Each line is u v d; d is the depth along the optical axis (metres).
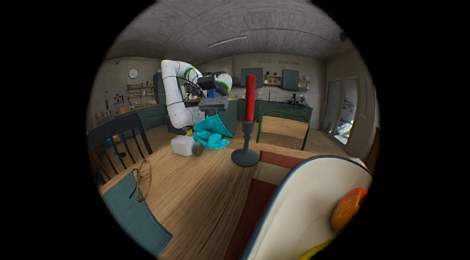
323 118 2.319
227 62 3.215
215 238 0.055
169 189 0.114
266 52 2.457
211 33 1.490
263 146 0.281
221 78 0.363
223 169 0.184
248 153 0.217
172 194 0.107
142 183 0.101
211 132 0.362
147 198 0.078
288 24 0.801
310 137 1.951
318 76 1.944
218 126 0.291
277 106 2.617
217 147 0.263
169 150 0.234
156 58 1.959
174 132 2.049
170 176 0.144
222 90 0.323
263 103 2.780
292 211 0.068
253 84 0.152
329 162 0.085
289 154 0.230
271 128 0.568
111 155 0.642
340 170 0.069
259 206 0.100
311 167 0.091
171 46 1.633
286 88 2.490
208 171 0.175
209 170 0.178
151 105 2.146
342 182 0.058
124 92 1.284
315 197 0.075
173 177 0.143
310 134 2.165
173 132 2.078
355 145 0.669
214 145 0.261
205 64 3.625
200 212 0.089
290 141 1.773
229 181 0.153
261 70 2.580
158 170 0.150
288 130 0.518
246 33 1.518
